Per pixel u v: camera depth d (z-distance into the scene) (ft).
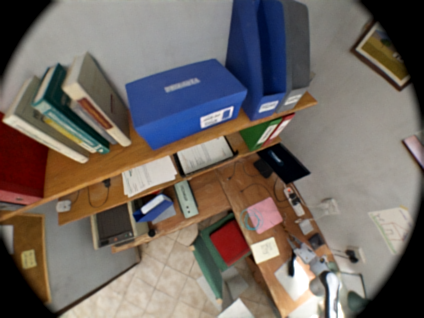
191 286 4.525
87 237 3.016
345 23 1.372
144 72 1.280
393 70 1.102
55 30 0.649
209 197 3.753
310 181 3.295
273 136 2.272
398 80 1.093
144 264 4.828
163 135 1.180
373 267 1.921
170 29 1.021
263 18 1.043
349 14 1.262
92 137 1.057
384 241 1.701
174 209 3.602
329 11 1.215
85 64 0.785
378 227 1.797
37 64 0.745
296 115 3.055
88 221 3.293
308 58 1.121
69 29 0.694
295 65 1.288
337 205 2.632
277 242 3.221
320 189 3.037
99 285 2.615
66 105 0.813
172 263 4.890
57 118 0.742
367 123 1.675
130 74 1.233
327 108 2.262
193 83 1.165
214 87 1.142
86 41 0.819
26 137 1.038
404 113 1.159
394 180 1.466
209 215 3.545
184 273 4.735
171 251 5.095
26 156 0.996
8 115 0.569
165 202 2.992
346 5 1.155
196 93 1.105
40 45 0.663
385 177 1.593
